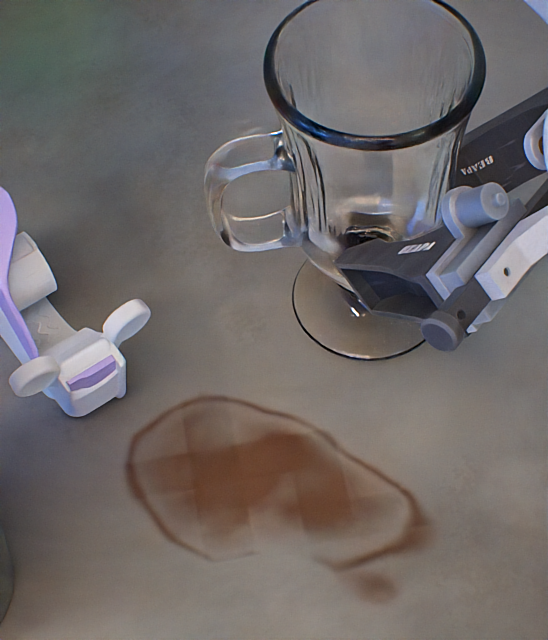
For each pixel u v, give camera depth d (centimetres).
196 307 59.6
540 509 53.6
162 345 58.6
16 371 50.5
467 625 51.1
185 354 58.3
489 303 42.8
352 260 49.7
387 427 55.9
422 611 51.5
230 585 52.4
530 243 42.9
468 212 43.3
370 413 56.3
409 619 51.4
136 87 67.1
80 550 53.5
